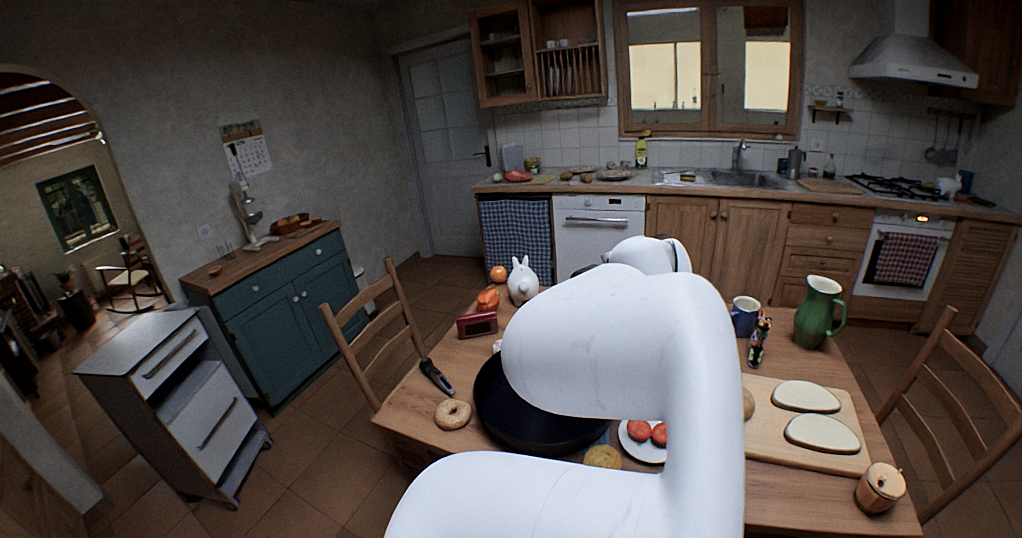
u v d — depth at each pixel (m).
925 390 1.176
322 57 2.323
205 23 1.501
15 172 2.737
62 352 2.702
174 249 1.574
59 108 2.053
